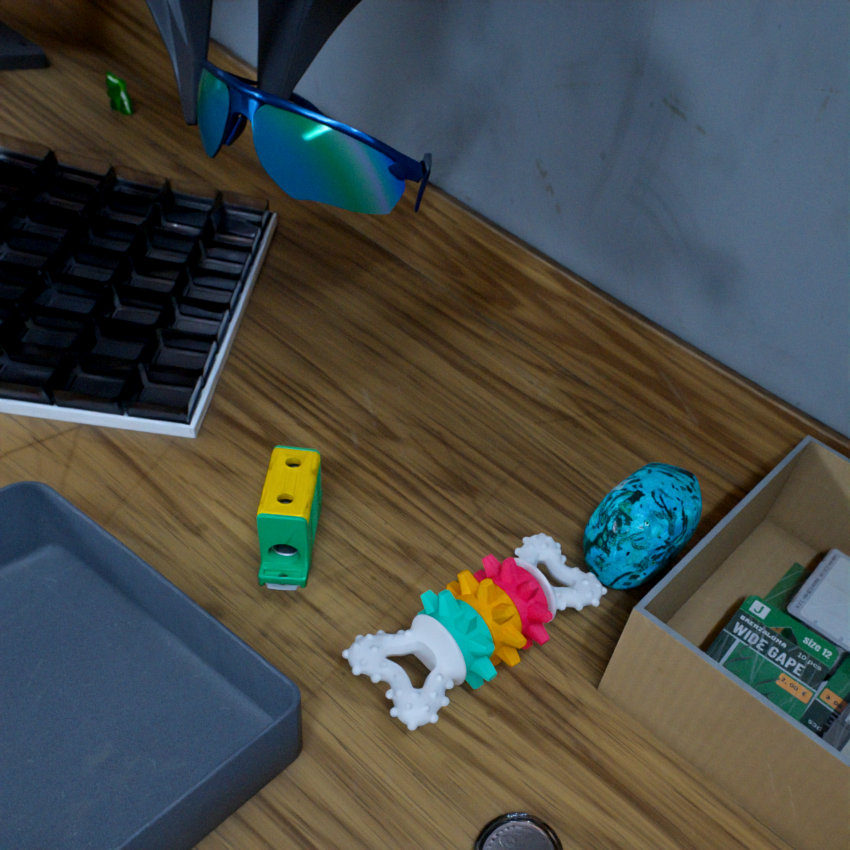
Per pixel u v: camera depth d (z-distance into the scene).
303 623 0.482
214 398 0.589
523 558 0.502
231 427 0.574
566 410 0.667
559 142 0.603
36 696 0.421
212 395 0.591
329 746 0.436
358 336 0.672
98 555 0.453
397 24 0.639
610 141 0.578
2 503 0.439
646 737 0.479
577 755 0.462
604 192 0.600
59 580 0.466
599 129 0.578
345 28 0.672
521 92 0.601
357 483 0.564
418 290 0.734
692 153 0.546
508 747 0.456
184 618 0.429
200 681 0.442
